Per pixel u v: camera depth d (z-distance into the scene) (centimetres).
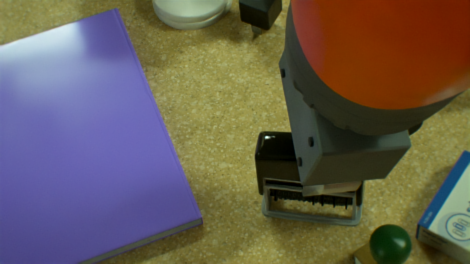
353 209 71.3
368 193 74.1
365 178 60.8
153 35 84.8
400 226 65.6
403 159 75.6
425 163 75.3
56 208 74.3
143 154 76.5
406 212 73.0
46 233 73.1
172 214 73.2
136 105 79.3
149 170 75.6
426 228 69.6
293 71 51.9
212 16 84.2
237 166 76.4
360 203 70.3
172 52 83.5
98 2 87.4
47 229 73.3
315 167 57.4
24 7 87.7
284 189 70.7
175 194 74.2
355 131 53.2
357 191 68.9
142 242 72.8
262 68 81.8
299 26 46.7
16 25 86.6
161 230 72.5
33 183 75.8
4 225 73.8
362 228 72.5
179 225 72.7
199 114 79.6
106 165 76.2
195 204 73.6
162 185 74.7
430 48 39.7
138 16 86.1
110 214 73.6
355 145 56.1
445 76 41.7
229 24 84.8
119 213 73.6
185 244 72.8
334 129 56.4
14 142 78.1
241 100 80.0
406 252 64.4
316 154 56.4
